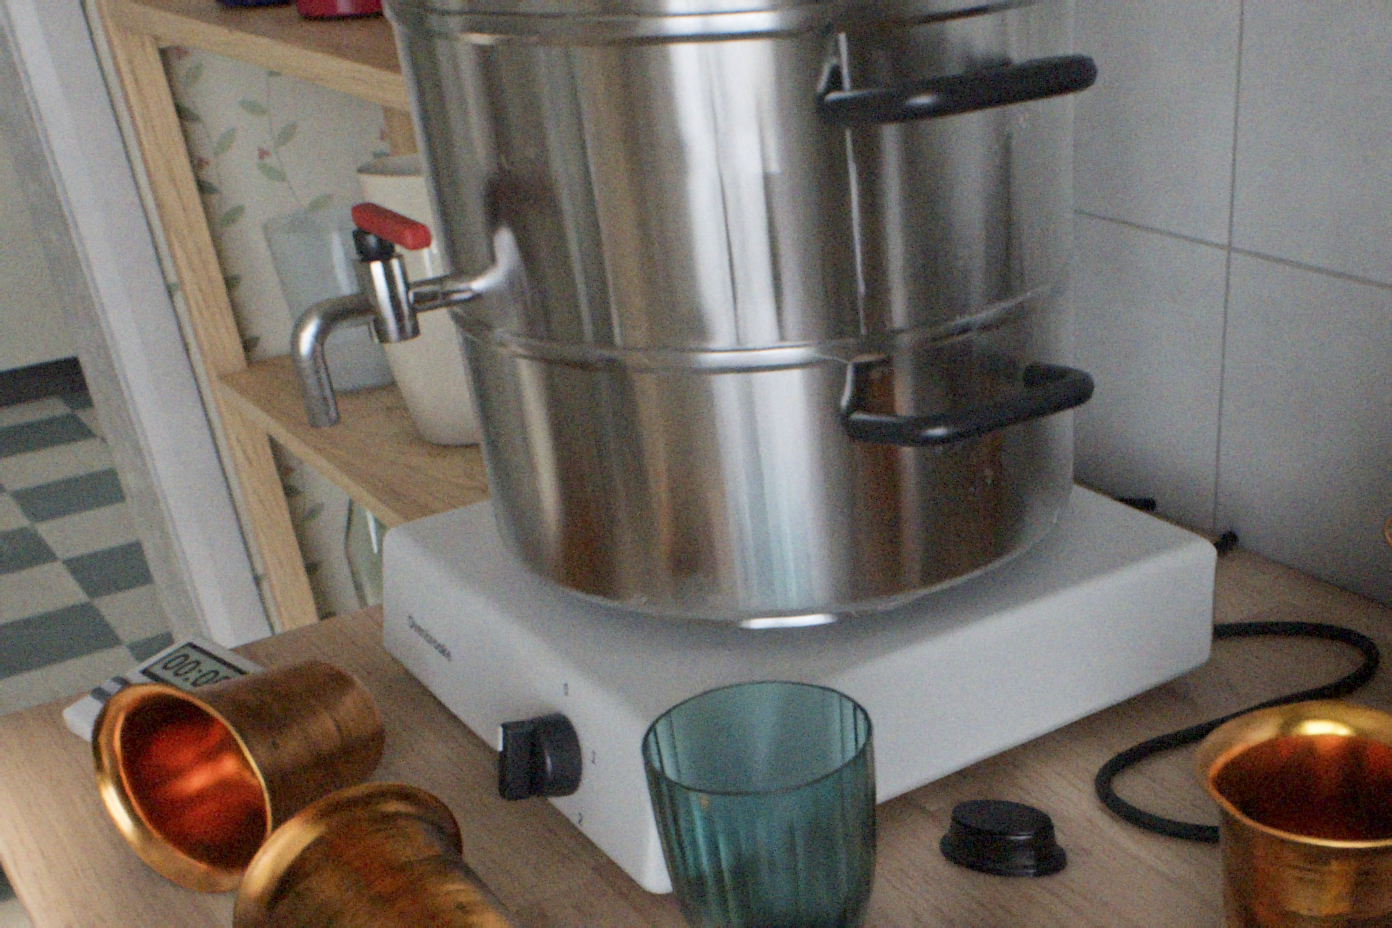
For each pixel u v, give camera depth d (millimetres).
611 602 625
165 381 1576
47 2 1393
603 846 615
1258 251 783
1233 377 826
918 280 560
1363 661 754
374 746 672
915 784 651
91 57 1428
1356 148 716
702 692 598
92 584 3153
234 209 1559
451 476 1289
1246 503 852
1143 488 913
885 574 612
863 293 554
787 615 613
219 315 1518
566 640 639
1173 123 796
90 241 1491
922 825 653
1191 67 774
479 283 583
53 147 1444
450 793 688
